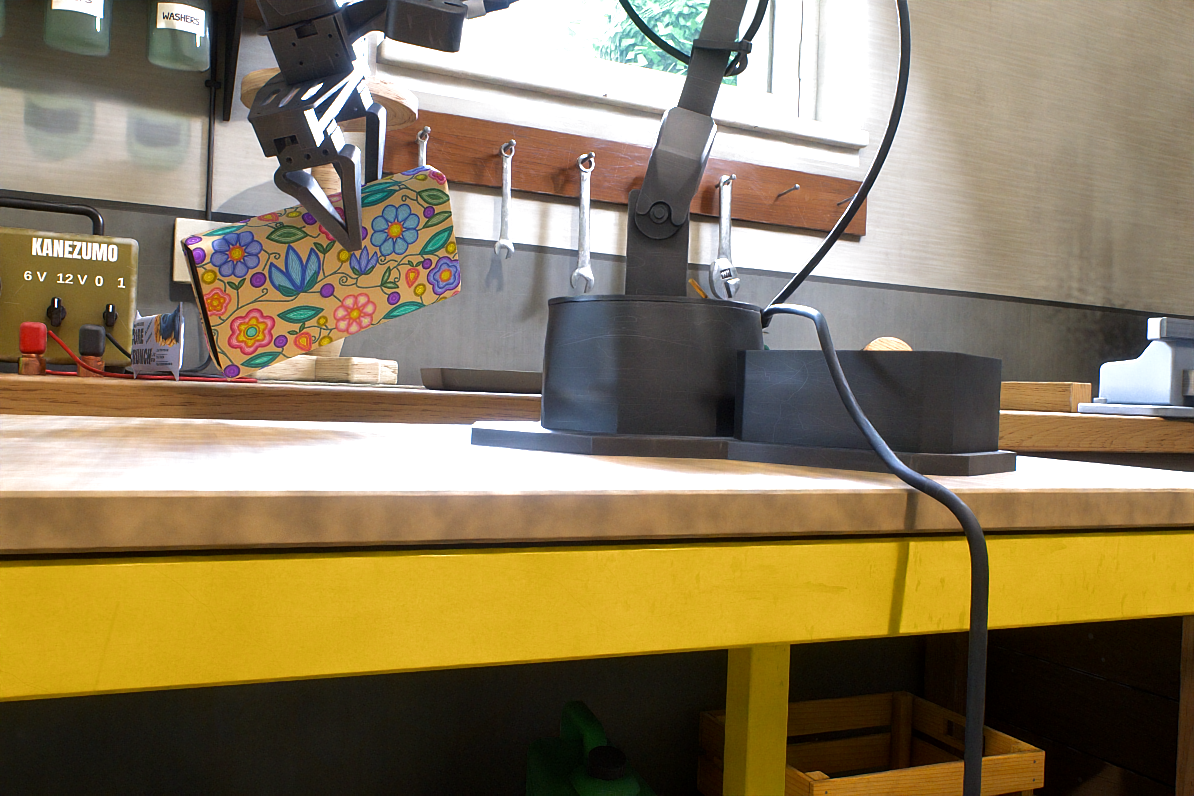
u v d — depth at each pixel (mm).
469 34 1647
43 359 942
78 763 1299
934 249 1933
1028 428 1138
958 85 1951
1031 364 2058
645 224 536
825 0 1950
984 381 467
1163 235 2233
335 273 695
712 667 1729
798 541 343
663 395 520
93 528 257
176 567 266
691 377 521
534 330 1568
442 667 295
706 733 1531
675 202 531
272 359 696
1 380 692
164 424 612
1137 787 1671
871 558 354
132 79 1309
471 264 1520
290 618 278
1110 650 1724
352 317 722
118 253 1059
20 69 1253
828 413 465
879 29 1861
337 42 617
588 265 1545
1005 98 2008
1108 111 2144
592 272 1610
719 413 525
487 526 297
